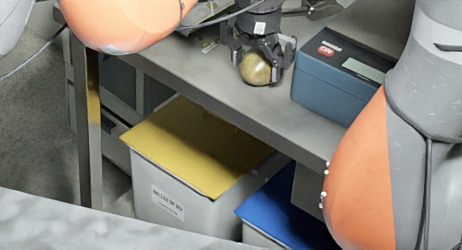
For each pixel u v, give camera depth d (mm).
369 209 946
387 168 927
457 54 861
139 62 1742
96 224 1463
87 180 2128
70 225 1462
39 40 3271
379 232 946
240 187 2039
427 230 864
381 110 942
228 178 1993
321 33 1591
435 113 889
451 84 873
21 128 2883
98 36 1078
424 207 905
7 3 1106
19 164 2747
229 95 1626
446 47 864
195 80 1663
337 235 992
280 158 2142
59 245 1427
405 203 923
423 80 895
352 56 1535
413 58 910
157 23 1088
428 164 882
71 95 2724
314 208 1591
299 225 1872
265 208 1915
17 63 3161
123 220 1469
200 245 1422
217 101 1624
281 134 1540
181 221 2097
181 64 1703
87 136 2046
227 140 2095
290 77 1665
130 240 1433
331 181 992
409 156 912
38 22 3264
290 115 1578
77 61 1950
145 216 2205
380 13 1617
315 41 1572
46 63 3159
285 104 1603
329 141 1520
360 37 1558
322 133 1537
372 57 1531
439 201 917
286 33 1778
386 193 931
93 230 1452
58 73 3113
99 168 2127
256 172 2021
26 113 2943
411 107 906
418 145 906
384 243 947
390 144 923
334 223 988
